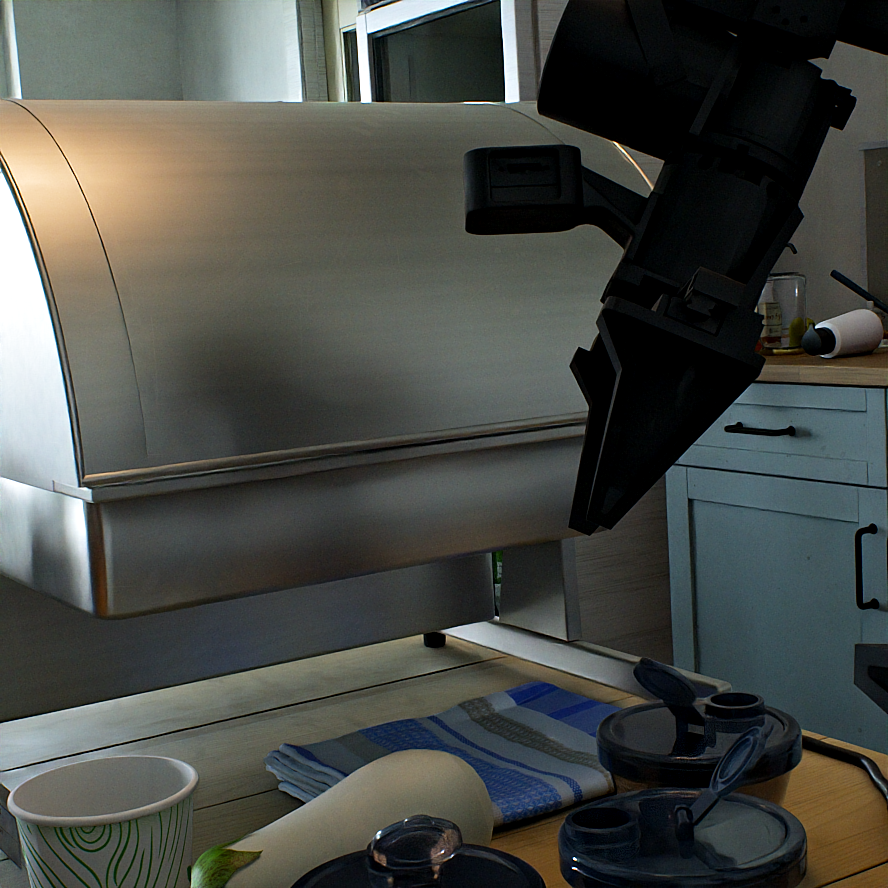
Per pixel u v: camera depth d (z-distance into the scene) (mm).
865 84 3100
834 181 3201
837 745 968
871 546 2493
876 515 2476
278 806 918
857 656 367
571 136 975
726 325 536
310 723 1085
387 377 809
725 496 2777
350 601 1115
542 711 1017
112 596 803
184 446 746
